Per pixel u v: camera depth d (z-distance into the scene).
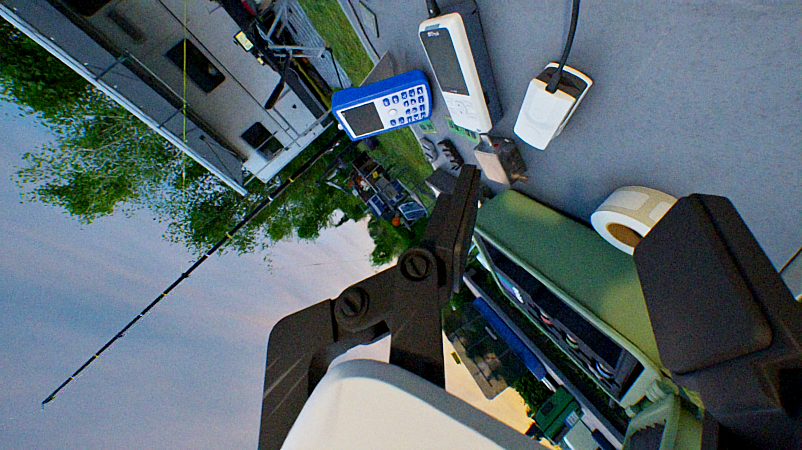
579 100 0.168
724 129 0.123
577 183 0.236
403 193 7.647
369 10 0.331
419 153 2.992
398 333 0.055
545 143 0.201
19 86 10.250
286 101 5.192
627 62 0.137
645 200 0.175
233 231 2.945
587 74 0.159
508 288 0.453
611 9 0.127
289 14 3.270
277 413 0.055
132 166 10.521
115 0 3.690
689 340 0.056
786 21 0.089
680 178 0.157
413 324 0.056
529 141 0.215
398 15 0.286
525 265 0.261
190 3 4.043
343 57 2.763
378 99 0.331
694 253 0.059
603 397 3.149
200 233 12.349
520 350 0.591
